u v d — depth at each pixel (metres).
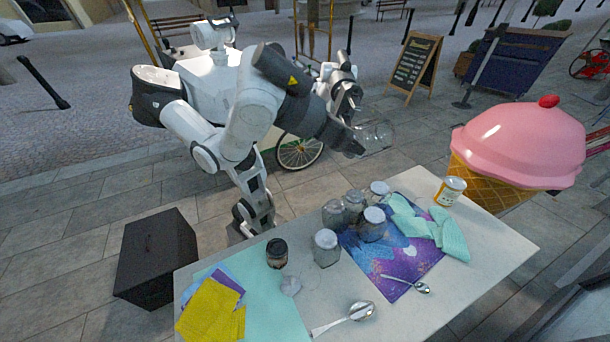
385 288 0.607
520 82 3.163
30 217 2.010
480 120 0.967
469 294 0.589
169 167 2.485
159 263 1.237
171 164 2.526
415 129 2.869
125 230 1.419
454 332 1.229
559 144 0.778
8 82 5.141
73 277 1.564
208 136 0.529
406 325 0.543
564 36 2.691
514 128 0.838
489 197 1.002
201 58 0.670
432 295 0.591
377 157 2.457
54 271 1.605
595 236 1.626
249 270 0.662
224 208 1.990
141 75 0.523
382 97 3.678
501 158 0.867
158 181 2.312
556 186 0.824
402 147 2.578
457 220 0.767
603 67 3.663
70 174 2.468
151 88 0.530
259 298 0.601
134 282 1.162
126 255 1.283
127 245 1.334
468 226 0.747
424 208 0.813
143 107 0.567
